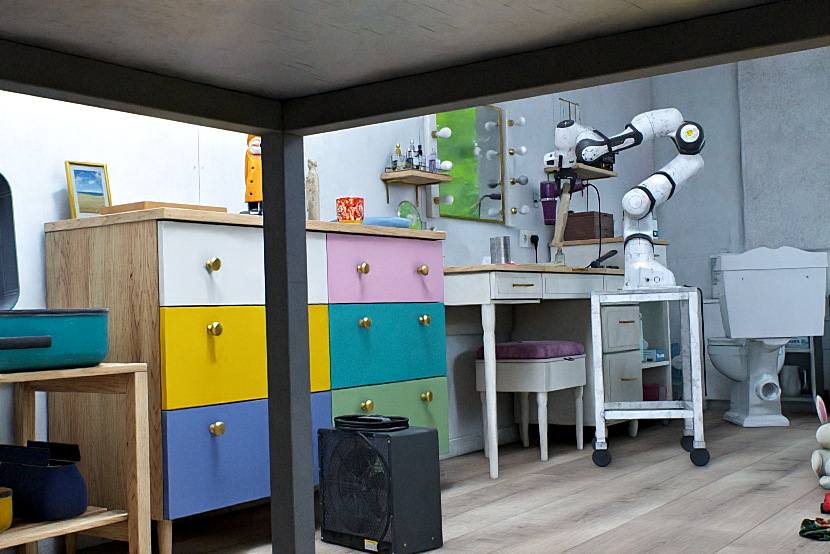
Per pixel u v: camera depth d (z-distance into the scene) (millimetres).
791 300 4615
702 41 952
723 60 963
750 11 926
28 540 2062
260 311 2613
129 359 2418
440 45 1025
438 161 3976
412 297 3176
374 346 3003
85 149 2752
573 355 4170
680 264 6052
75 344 2119
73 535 2584
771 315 4615
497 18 938
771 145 5720
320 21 928
